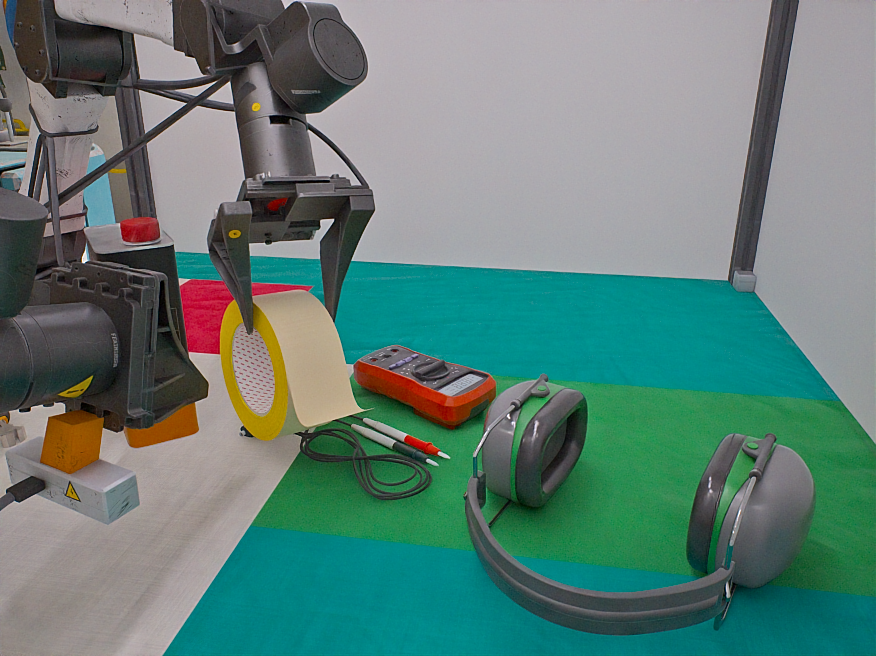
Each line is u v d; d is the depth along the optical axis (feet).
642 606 1.335
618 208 3.791
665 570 1.668
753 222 3.613
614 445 2.201
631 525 1.827
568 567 1.676
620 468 2.079
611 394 2.533
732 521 1.478
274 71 1.739
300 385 1.835
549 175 3.789
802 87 3.112
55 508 1.882
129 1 2.005
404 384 2.346
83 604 1.555
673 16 3.424
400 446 2.134
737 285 3.638
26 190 2.670
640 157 3.680
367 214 1.794
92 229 2.207
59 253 2.627
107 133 11.832
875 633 1.489
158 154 4.117
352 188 1.947
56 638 1.464
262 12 1.858
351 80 1.720
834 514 1.875
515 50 3.597
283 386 1.842
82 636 1.470
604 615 1.340
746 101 3.503
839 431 2.291
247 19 1.822
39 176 2.498
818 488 1.988
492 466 1.786
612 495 1.951
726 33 3.412
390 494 1.880
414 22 3.629
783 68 3.338
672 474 2.051
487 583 1.624
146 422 1.413
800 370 2.735
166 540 1.761
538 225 3.895
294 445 2.191
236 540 1.762
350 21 3.680
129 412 1.390
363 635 1.476
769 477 1.517
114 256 1.958
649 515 1.867
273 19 1.829
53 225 2.547
